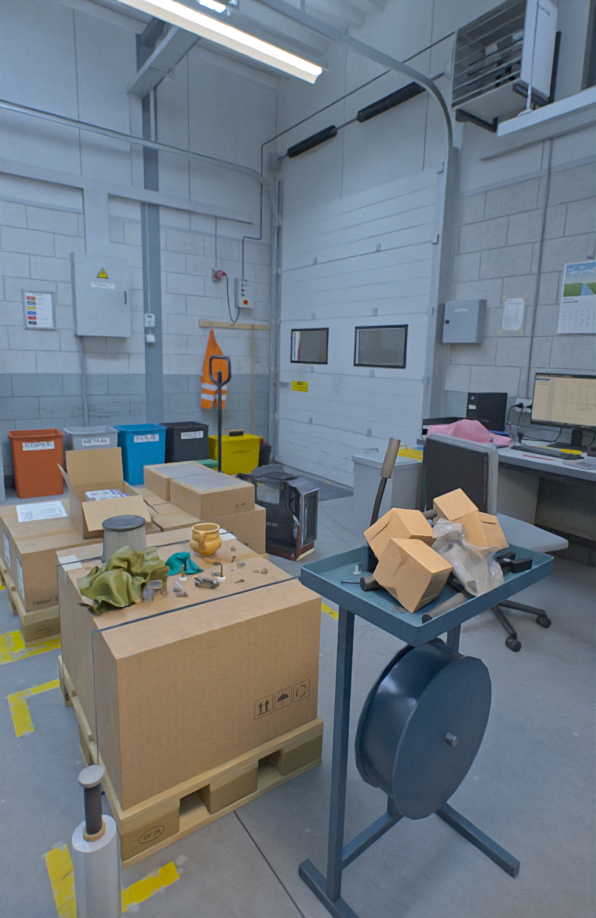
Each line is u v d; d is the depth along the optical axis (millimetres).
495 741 1696
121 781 1220
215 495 2606
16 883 1204
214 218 5251
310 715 1549
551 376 3081
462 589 1062
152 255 4940
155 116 4750
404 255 4129
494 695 1929
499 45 3174
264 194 5538
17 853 1275
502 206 3469
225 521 2654
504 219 3466
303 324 5307
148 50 4611
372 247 4411
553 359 3278
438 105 3554
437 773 1122
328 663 2097
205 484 2736
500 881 1241
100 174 4564
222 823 1372
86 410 4780
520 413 3301
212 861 1269
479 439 3046
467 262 3729
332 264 4855
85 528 2263
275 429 5912
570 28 3021
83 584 1461
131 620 1323
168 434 5001
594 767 1600
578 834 1371
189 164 5013
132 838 1239
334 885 1143
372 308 4475
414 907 1177
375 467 3374
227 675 1346
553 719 1810
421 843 1332
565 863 1291
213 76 5010
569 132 3072
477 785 1519
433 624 866
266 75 5297
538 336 3345
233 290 5507
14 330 4372
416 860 1287
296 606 1445
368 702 1093
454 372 3905
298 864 1268
